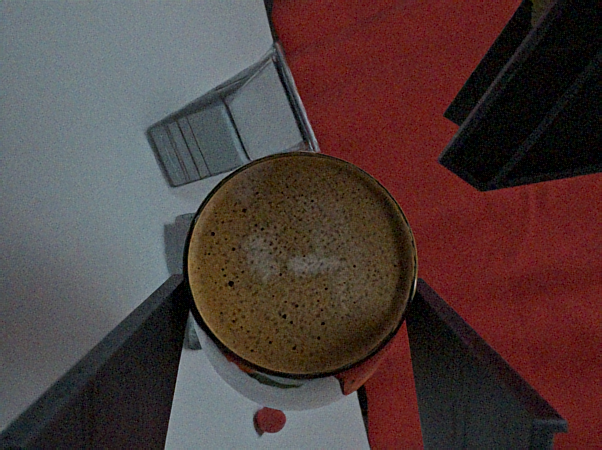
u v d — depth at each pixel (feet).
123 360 0.268
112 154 1.080
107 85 1.120
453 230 1.757
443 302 0.354
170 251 1.168
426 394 0.352
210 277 0.375
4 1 0.927
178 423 1.050
